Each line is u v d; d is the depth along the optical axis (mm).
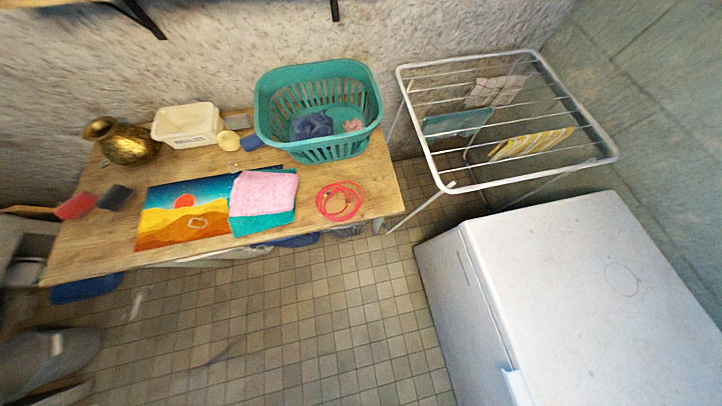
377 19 687
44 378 958
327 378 1122
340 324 1224
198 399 1079
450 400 1094
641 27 640
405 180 1619
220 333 1196
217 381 1109
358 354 1167
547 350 504
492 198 1481
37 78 638
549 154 1006
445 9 702
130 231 671
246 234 661
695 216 606
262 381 1113
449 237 767
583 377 484
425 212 1515
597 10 734
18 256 1198
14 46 560
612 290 561
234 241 664
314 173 769
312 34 687
